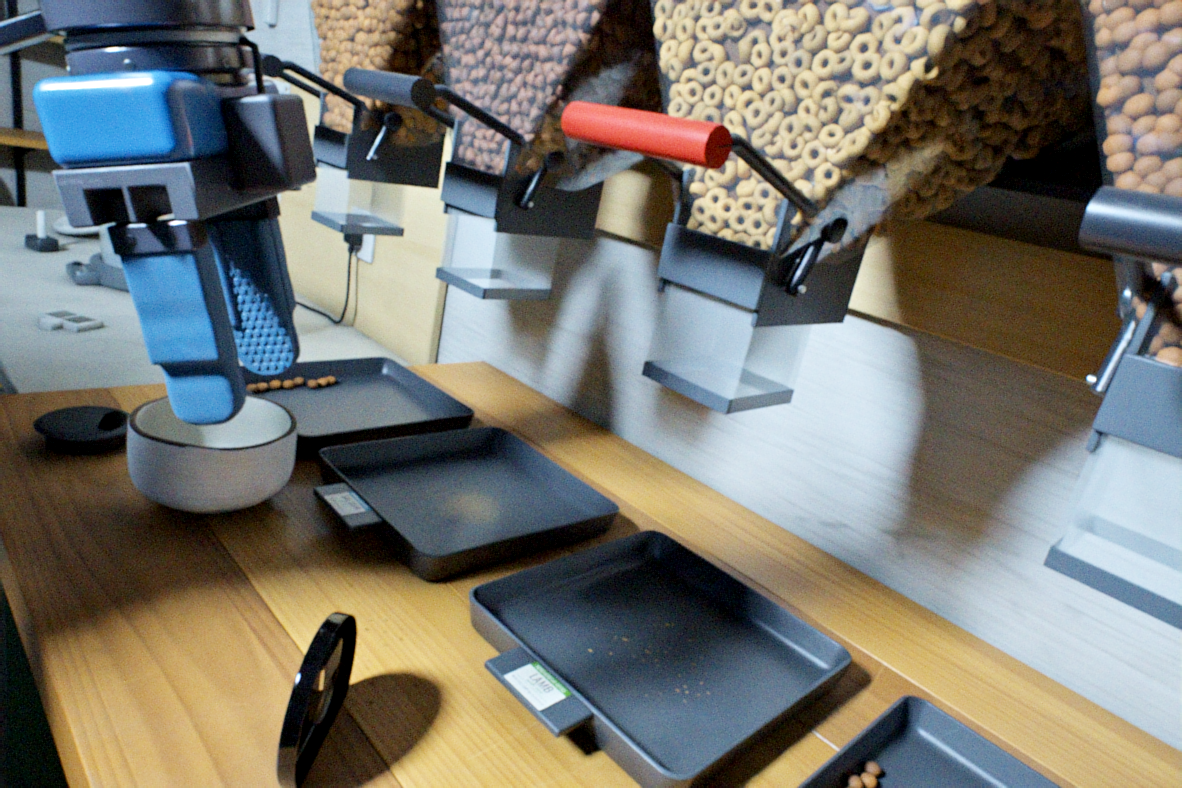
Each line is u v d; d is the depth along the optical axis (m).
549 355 1.035
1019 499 0.631
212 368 0.300
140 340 1.101
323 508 0.647
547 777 0.423
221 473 0.563
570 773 0.429
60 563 0.513
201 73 0.276
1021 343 0.601
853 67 0.365
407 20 0.652
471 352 1.162
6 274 1.269
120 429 0.664
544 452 0.853
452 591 0.571
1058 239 0.555
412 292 1.225
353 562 0.581
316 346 1.229
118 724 0.401
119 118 0.255
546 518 0.700
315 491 0.622
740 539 0.745
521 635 0.532
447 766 0.417
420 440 0.761
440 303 1.190
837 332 0.735
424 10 0.651
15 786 0.846
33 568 0.504
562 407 1.005
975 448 0.652
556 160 0.560
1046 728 0.556
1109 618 0.592
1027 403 0.621
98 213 0.271
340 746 0.415
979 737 0.488
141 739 0.395
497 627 0.502
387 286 1.279
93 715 0.404
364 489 0.684
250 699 0.434
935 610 0.688
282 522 0.614
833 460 0.748
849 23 0.363
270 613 0.507
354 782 0.396
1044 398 0.612
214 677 0.444
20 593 0.484
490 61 0.562
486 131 0.572
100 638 0.456
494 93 0.564
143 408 0.598
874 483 0.720
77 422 0.661
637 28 0.518
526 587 0.570
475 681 0.485
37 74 2.665
